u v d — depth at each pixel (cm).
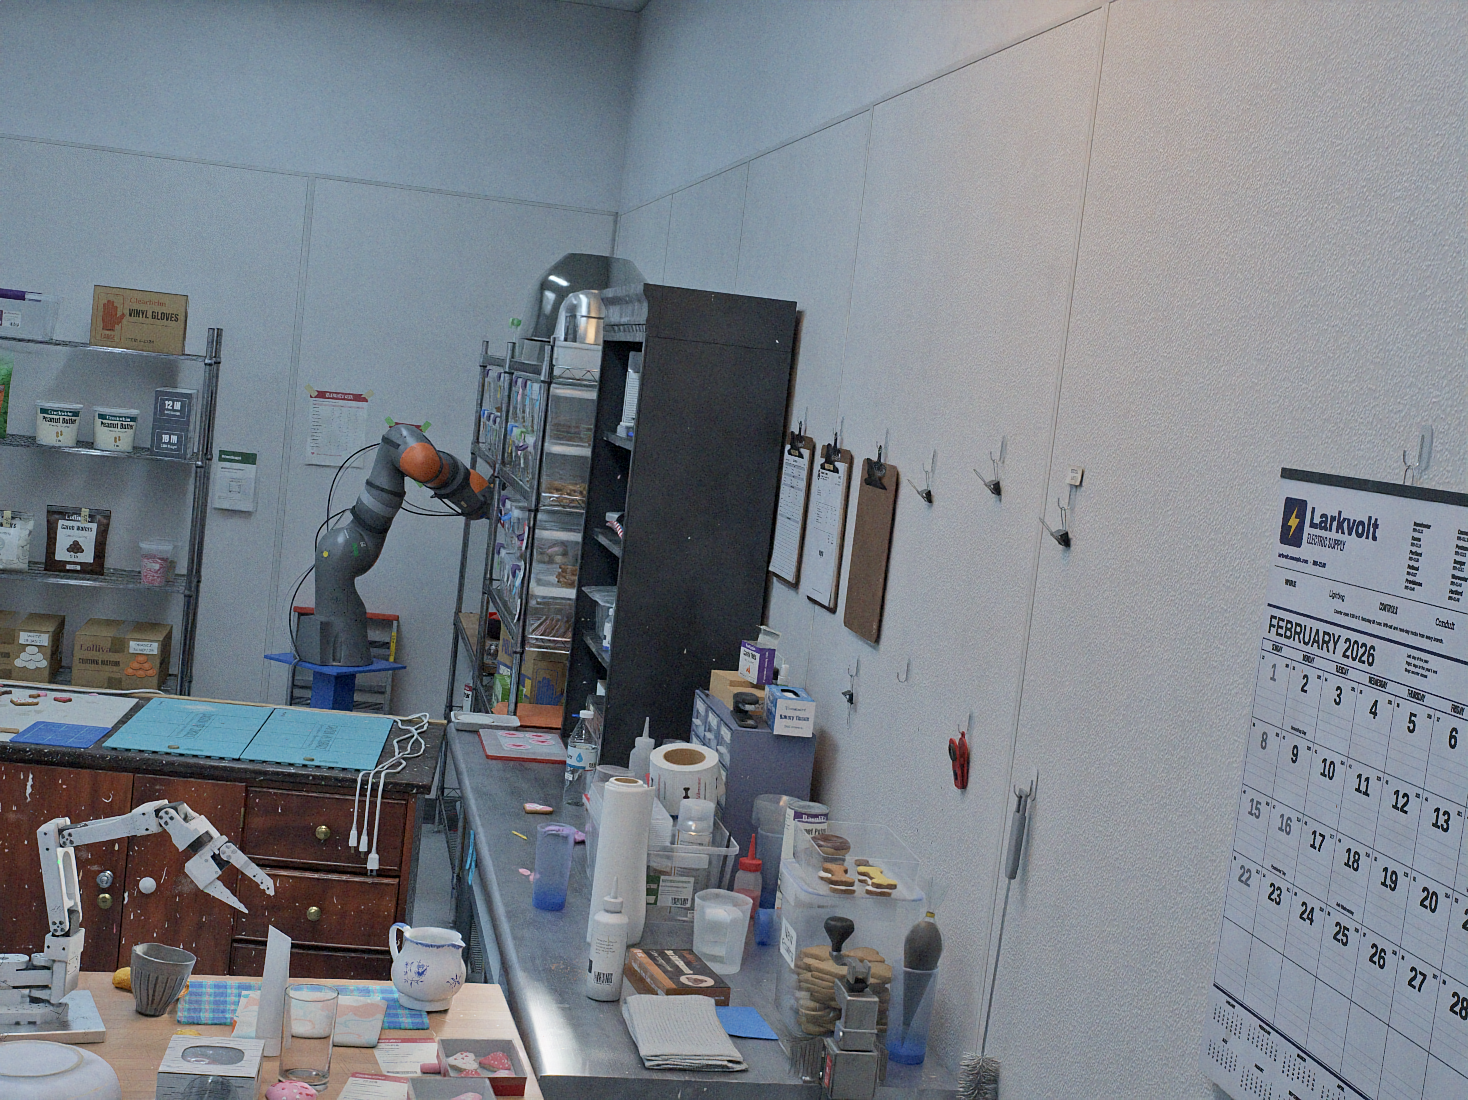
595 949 295.9
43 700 488.0
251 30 717.9
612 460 493.0
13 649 680.9
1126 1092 227.8
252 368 731.2
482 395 735.1
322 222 730.3
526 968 307.9
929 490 322.1
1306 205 204.7
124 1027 259.1
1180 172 237.1
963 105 326.4
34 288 713.2
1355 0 198.5
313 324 733.7
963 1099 270.7
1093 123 266.8
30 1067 222.9
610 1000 296.3
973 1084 266.9
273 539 739.5
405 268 737.9
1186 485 227.2
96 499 725.5
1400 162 187.0
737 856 365.7
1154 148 245.6
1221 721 212.9
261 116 721.9
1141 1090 223.9
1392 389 184.5
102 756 437.4
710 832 344.1
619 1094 265.9
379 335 738.8
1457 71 178.6
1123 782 236.9
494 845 381.9
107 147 712.5
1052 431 271.0
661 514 424.8
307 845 446.7
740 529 428.6
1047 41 288.5
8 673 681.4
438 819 749.4
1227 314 220.8
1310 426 199.5
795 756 365.7
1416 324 181.5
